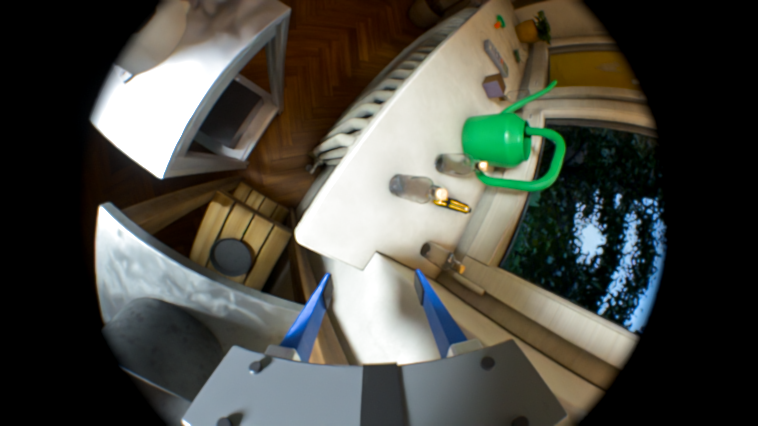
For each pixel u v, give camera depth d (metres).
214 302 0.157
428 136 0.298
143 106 0.109
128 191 0.415
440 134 0.311
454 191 0.372
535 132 0.241
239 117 0.538
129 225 0.089
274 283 0.652
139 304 0.082
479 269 0.343
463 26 0.277
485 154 0.310
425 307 0.126
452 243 0.420
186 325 0.119
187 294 0.136
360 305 0.261
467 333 0.136
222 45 0.152
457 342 0.074
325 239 0.250
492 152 0.292
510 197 0.364
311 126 0.913
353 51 0.882
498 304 0.286
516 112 0.473
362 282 0.288
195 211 0.688
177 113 0.152
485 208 0.427
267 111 0.662
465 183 0.388
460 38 0.281
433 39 0.468
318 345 0.195
